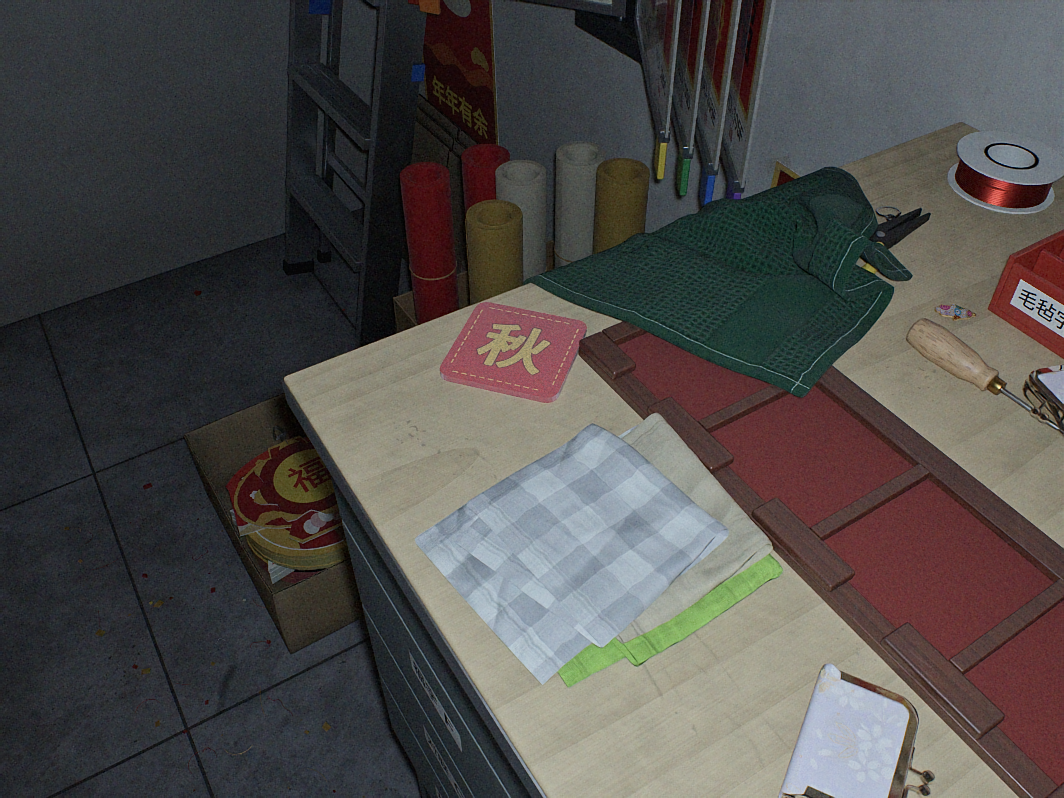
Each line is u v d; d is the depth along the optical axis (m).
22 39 1.719
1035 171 0.766
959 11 0.854
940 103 0.912
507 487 0.542
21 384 1.900
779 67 1.083
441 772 0.785
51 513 1.649
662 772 0.429
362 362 0.642
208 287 2.135
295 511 1.492
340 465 0.573
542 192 1.237
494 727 0.459
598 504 0.525
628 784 0.426
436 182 1.260
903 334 0.658
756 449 0.567
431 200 1.266
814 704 0.439
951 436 0.585
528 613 0.484
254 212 2.212
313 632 1.436
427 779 0.887
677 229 0.746
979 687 0.448
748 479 0.549
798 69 1.058
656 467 0.545
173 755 1.319
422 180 1.303
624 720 0.449
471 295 1.202
